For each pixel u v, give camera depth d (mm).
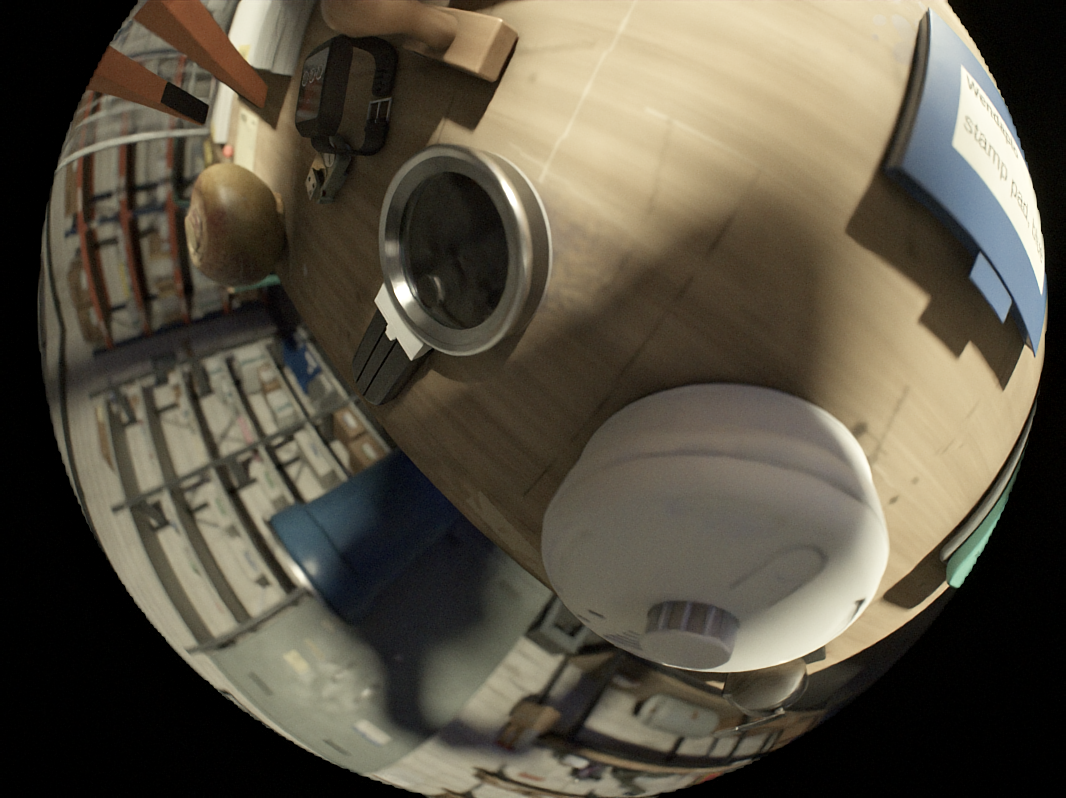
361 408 2216
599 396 140
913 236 66
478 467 199
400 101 162
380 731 554
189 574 845
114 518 595
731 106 88
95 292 1080
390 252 166
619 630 96
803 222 86
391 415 244
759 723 57
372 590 937
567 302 137
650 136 105
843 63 64
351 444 1865
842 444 76
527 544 196
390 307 175
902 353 73
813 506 58
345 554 937
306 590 1042
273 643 705
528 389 160
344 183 209
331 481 1747
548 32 112
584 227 126
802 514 58
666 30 91
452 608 1297
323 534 925
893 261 71
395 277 168
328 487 1744
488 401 177
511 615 1372
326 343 284
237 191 210
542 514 179
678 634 65
